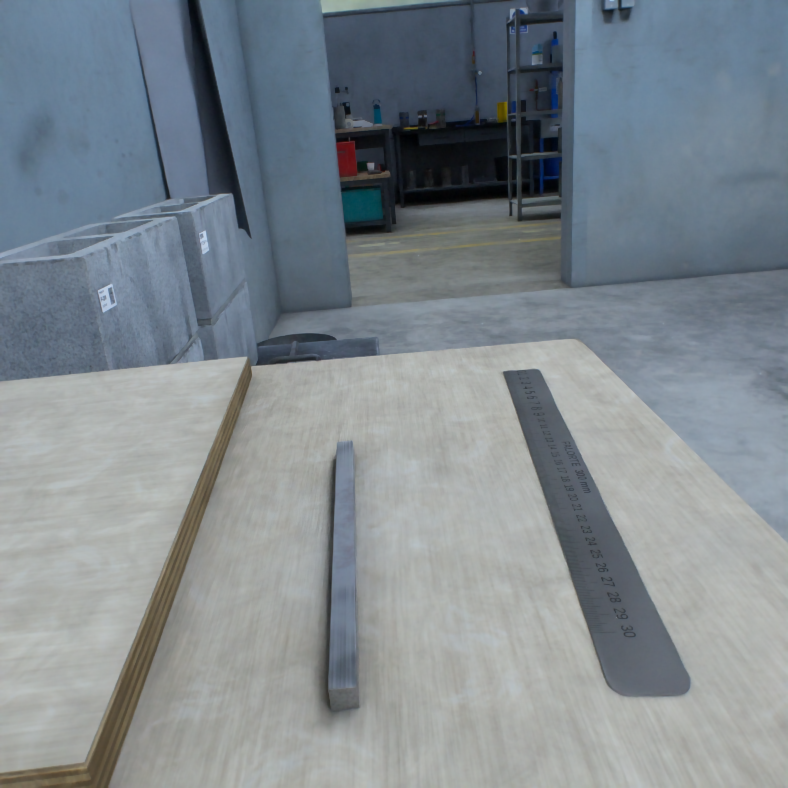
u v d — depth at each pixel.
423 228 5.811
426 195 8.195
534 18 5.427
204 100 1.908
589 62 2.964
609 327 2.656
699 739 0.209
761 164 3.138
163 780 0.212
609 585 0.280
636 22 2.911
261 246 2.952
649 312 2.807
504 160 7.540
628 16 2.902
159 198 1.629
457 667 0.246
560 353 0.565
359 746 0.217
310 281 3.287
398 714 0.228
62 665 0.237
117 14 1.455
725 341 2.384
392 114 7.853
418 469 0.392
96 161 1.279
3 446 0.428
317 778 0.208
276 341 2.036
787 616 0.256
